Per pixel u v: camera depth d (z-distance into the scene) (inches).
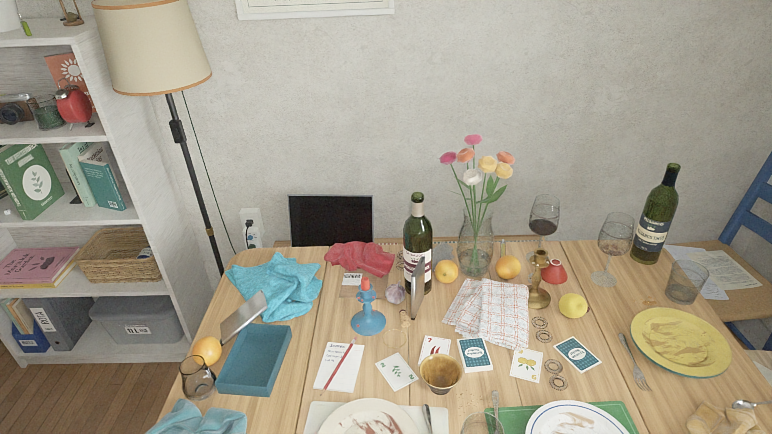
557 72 64.10
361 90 65.90
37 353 80.95
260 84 65.66
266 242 80.83
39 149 66.52
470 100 66.45
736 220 71.87
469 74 64.44
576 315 45.38
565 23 60.64
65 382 79.62
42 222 65.17
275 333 46.89
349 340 46.08
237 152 71.50
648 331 44.65
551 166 71.97
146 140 65.47
